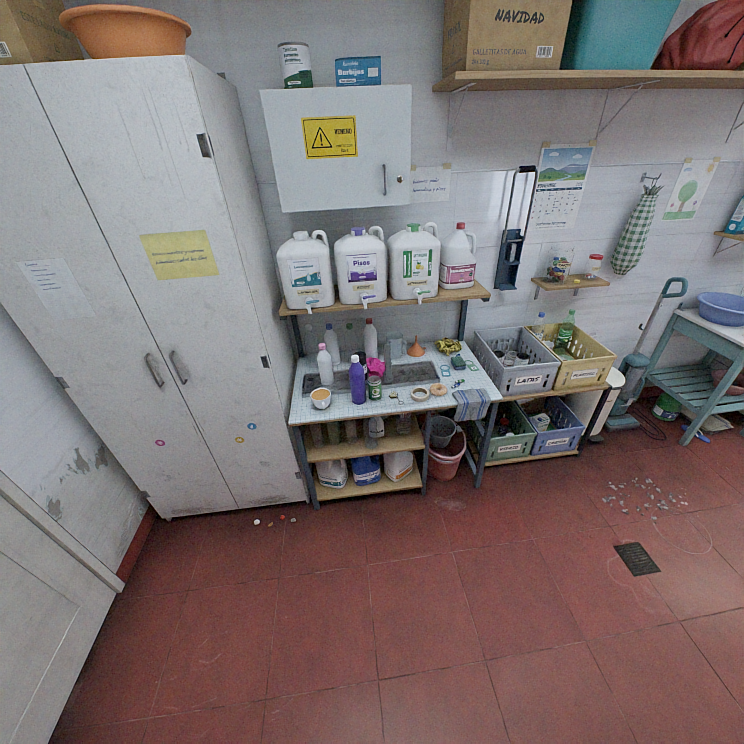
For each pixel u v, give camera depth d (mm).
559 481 2012
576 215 1719
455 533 1772
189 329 1224
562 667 1294
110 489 1588
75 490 1390
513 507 1883
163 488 1699
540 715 1185
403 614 1472
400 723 1185
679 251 1916
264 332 1325
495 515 1848
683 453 2142
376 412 1519
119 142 889
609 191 1671
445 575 1601
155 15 833
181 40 935
